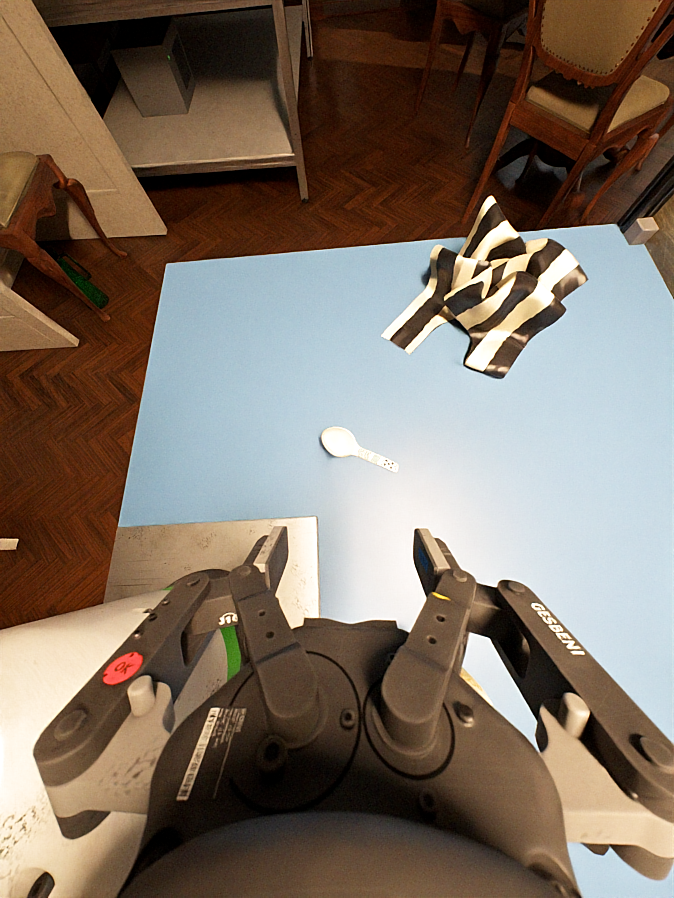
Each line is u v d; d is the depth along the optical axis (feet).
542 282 1.359
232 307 1.645
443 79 6.653
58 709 0.413
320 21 7.856
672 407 1.319
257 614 0.283
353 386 1.442
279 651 0.242
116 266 5.299
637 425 1.302
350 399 1.420
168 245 5.401
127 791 0.193
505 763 0.185
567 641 0.267
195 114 5.367
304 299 1.635
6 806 0.350
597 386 1.372
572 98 3.508
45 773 0.187
